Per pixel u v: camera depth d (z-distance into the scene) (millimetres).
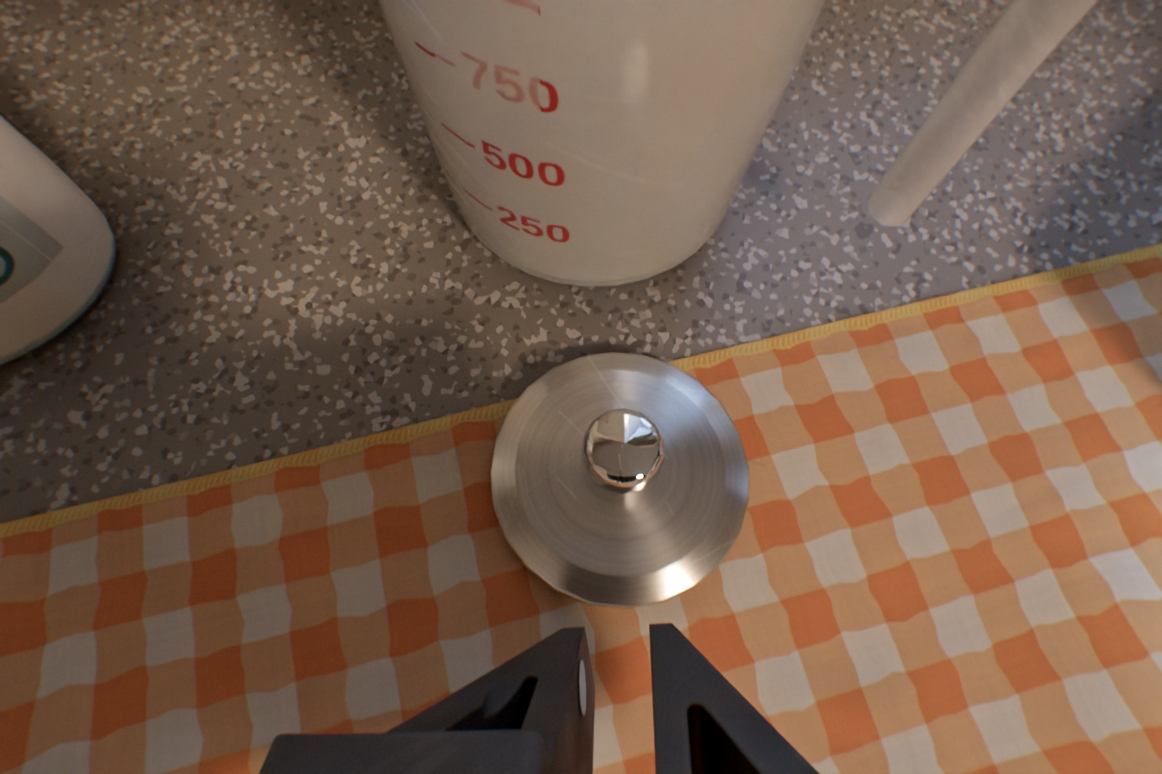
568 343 203
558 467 178
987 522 181
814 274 213
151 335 203
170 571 175
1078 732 162
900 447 190
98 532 178
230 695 163
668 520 173
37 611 170
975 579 176
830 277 212
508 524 174
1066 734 161
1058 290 210
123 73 245
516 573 175
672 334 204
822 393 196
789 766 95
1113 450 190
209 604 172
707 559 171
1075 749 160
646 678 166
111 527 179
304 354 201
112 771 157
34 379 197
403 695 164
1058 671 167
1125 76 248
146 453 188
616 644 169
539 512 174
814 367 199
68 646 167
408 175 227
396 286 210
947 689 165
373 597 173
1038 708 163
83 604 171
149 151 231
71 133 234
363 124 236
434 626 170
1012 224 221
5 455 187
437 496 183
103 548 177
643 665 167
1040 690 165
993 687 165
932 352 201
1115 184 228
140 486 184
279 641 168
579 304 208
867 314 206
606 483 160
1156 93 244
